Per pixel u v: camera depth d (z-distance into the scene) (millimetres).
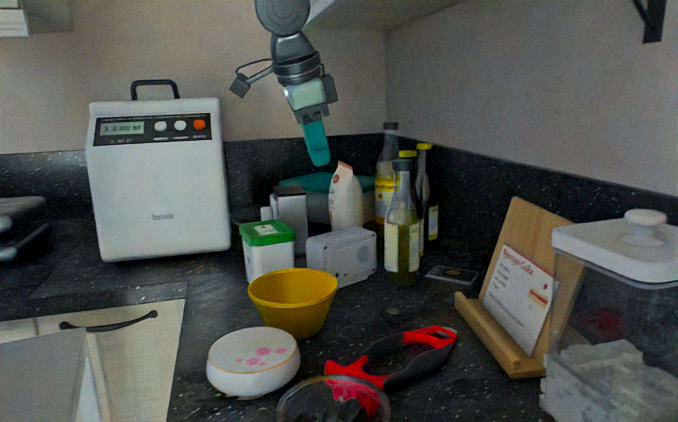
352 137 1525
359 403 439
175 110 1032
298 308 631
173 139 960
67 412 589
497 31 900
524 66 831
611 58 647
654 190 601
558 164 770
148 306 915
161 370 953
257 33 1397
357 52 1478
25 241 1054
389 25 1376
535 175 805
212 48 1379
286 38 619
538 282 600
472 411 509
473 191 1013
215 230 1006
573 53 715
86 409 817
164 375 957
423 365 562
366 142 1540
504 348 580
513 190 871
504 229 716
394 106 1465
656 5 571
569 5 714
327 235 842
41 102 1312
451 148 1095
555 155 775
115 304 879
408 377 548
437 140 1194
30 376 669
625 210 629
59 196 1367
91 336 904
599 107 676
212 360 552
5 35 959
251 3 1374
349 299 793
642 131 610
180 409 529
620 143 646
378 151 1557
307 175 1396
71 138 1351
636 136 620
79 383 695
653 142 596
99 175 933
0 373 679
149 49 1342
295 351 569
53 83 1307
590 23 678
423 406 520
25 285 904
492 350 610
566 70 733
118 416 956
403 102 1390
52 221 1378
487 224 970
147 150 945
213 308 777
